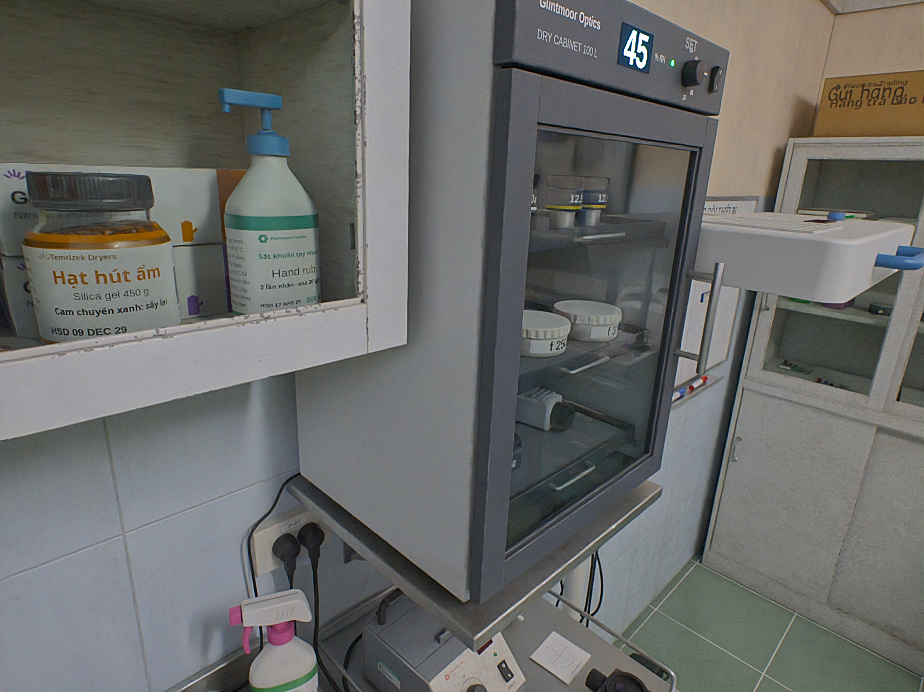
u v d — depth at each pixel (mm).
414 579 620
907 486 1871
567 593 1336
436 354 522
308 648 730
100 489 630
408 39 429
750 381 2144
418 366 545
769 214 1039
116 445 631
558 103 447
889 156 1728
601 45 469
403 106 441
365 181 433
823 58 2130
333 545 907
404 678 781
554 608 1021
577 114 468
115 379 338
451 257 483
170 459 679
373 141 429
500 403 489
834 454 1991
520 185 437
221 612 784
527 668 894
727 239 702
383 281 469
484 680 791
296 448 809
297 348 425
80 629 651
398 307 488
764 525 2216
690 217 686
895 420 1835
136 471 653
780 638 2053
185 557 724
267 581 829
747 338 2291
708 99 639
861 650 2014
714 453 2348
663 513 2059
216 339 378
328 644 923
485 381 481
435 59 453
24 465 571
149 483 668
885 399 1855
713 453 2338
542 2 406
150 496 672
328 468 722
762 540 2233
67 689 657
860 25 2060
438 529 572
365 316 464
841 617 2066
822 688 1855
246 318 393
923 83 1683
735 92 1620
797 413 2053
